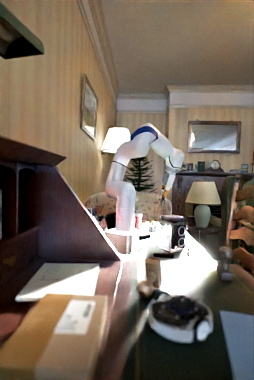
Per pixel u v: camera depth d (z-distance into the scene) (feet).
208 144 13.197
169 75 11.732
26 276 1.664
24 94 3.194
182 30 8.212
